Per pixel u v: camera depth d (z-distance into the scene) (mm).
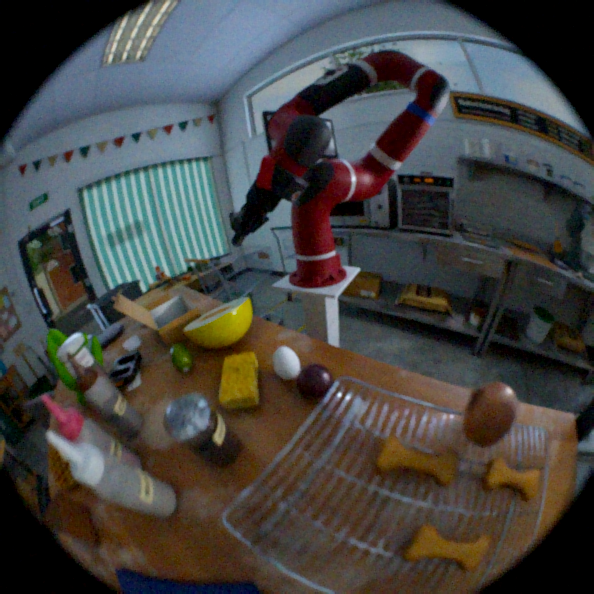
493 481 69
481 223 1157
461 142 886
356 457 185
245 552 84
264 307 2429
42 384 803
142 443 200
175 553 60
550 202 488
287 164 304
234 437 209
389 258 1994
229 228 3270
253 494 154
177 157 2037
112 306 1148
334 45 768
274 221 2778
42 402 333
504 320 1104
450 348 1330
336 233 1526
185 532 93
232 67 1233
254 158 2368
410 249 1787
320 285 597
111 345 470
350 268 715
